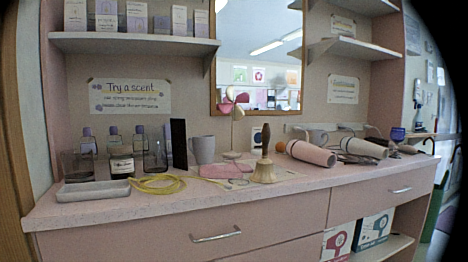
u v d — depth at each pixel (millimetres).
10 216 377
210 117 939
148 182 599
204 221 534
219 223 550
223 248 569
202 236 541
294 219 634
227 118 966
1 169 358
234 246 580
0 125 345
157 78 837
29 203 418
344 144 974
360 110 1240
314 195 643
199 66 881
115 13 617
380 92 1173
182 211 493
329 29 1059
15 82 383
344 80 1153
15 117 383
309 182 605
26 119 453
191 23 792
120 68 786
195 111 912
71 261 445
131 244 483
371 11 1056
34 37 488
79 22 589
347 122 1220
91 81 762
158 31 758
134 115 836
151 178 631
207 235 545
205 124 938
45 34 520
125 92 808
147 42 651
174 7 669
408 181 830
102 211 434
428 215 1511
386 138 1167
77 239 441
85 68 747
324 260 872
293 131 1073
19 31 402
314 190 638
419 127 1298
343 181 654
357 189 710
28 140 459
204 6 839
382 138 1160
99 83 772
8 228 379
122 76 794
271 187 565
